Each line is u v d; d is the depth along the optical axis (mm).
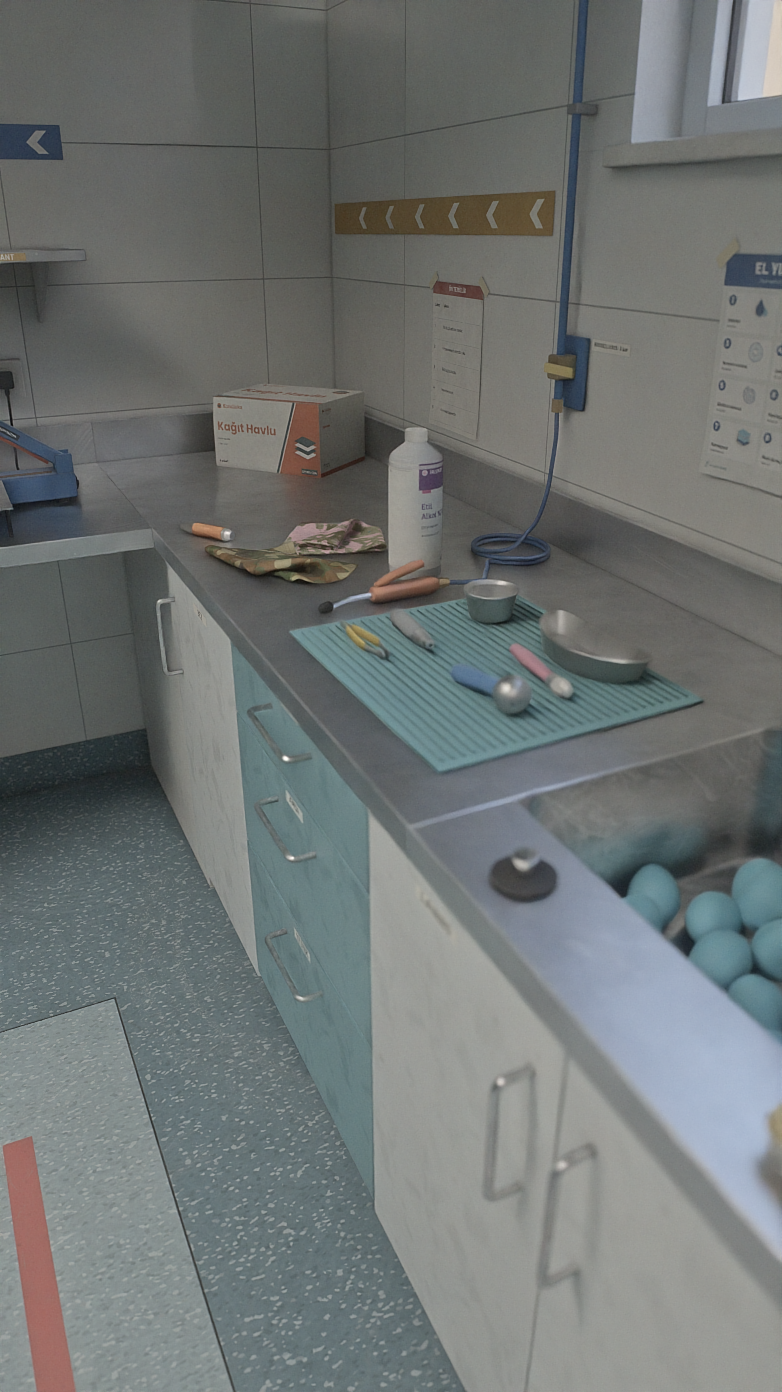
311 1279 1412
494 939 800
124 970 2015
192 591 1623
